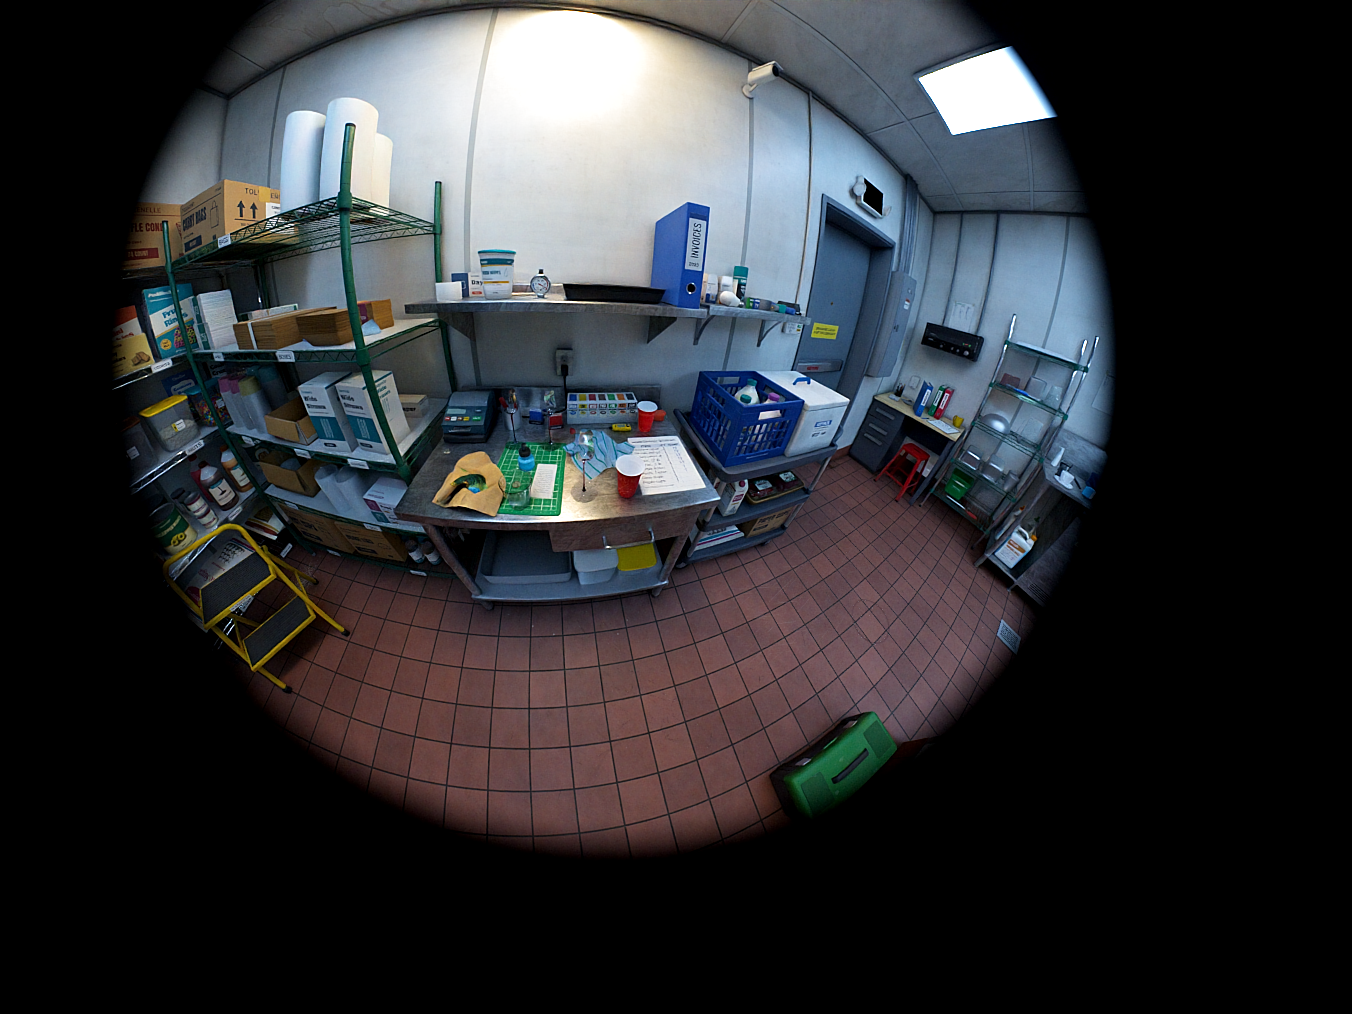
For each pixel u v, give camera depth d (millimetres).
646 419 878
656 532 609
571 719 391
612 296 690
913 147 666
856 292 1409
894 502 1213
